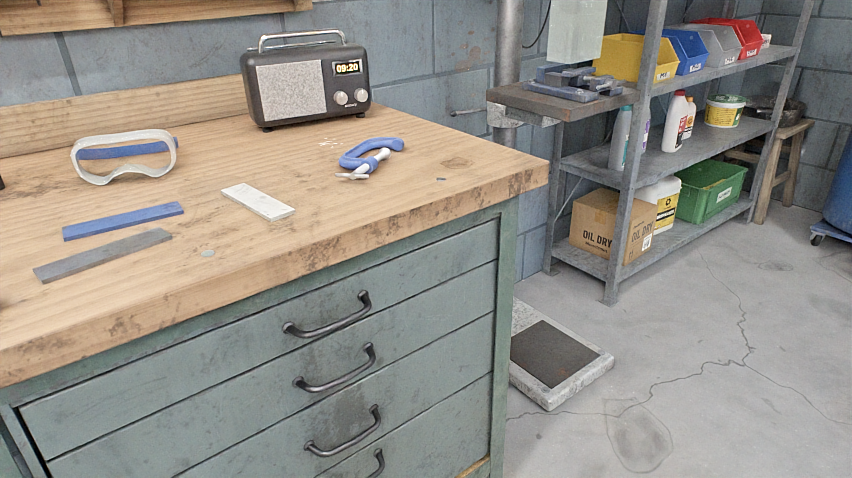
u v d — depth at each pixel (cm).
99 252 68.8
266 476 87.8
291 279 71.1
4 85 101.6
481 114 178.8
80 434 66.4
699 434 154.8
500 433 127.7
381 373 96.0
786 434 154.3
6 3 96.1
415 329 97.3
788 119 251.9
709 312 205.2
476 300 105.3
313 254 71.7
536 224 219.6
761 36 215.1
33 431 62.9
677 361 181.7
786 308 206.4
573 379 168.2
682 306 208.9
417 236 87.9
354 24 139.7
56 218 79.4
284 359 81.5
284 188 87.4
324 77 114.0
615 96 134.4
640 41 191.6
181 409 73.7
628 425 158.2
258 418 82.5
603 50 187.7
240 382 78.1
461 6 158.3
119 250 69.1
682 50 185.9
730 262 236.5
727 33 205.4
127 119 113.4
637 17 211.4
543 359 175.7
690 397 167.3
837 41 249.9
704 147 218.9
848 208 228.3
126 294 61.2
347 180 89.8
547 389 163.4
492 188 88.9
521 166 93.6
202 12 115.3
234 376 77.7
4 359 53.8
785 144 279.3
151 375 69.3
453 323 103.4
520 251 219.6
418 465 113.3
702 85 261.4
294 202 82.5
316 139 109.7
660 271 231.3
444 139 107.8
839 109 257.1
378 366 94.8
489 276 105.1
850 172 225.7
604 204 216.1
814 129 267.4
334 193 85.2
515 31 147.1
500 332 112.5
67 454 66.5
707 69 197.2
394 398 100.7
